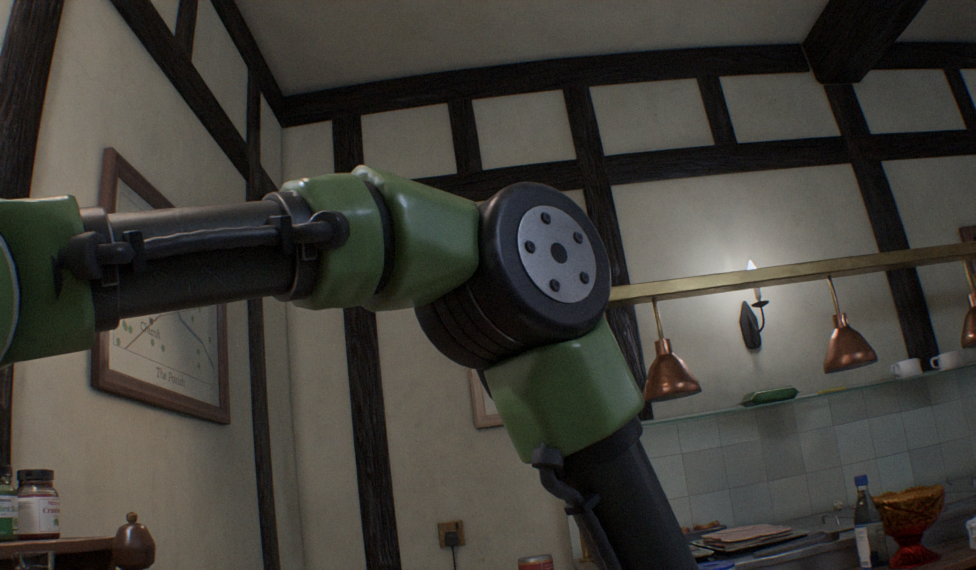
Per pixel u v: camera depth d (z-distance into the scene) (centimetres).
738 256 240.9
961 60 261.9
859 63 244.6
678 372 183.0
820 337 231.6
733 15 245.1
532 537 217.5
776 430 222.5
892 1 205.2
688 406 227.1
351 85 265.6
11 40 87.8
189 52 164.8
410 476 224.3
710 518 215.7
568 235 25.7
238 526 164.8
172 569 125.1
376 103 261.6
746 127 255.4
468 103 260.3
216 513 152.5
